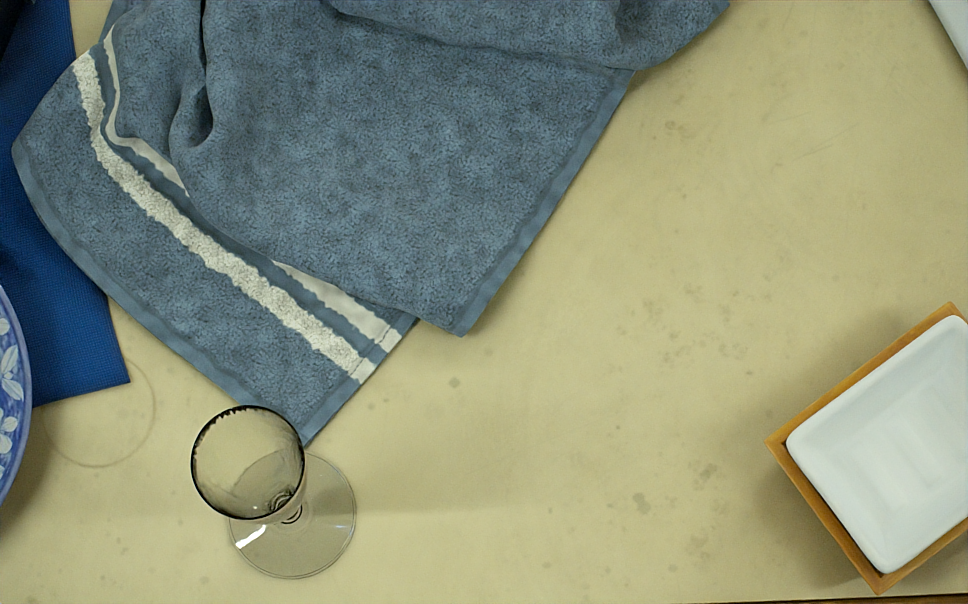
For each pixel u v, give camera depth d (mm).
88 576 1048
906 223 1078
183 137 1066
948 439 1027
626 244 1080
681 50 1103
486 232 1075
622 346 1067
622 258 1078
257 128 1075
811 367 1062
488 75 1099
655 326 1069
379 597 1042
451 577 1043
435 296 1057
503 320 1072
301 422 1059
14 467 1034
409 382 1066
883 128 1090
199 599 1044
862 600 1035
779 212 1081
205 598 1044
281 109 1089
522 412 1061
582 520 1047
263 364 1067
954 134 1088
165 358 1073
